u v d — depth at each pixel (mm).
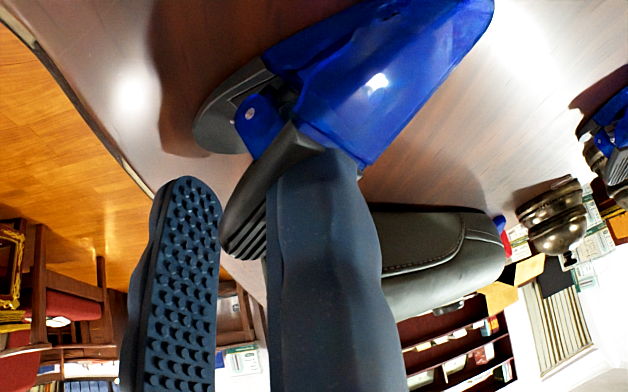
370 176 150
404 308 177
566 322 3561
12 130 647
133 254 1903
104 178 1031
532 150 167
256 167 58
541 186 267
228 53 66
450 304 516
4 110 585
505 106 113
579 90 108
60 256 1640
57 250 1538
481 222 261
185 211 89
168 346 64
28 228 1187
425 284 186
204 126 81
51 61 515
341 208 52
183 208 89
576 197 282
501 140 144
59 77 562
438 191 197
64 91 610
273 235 54
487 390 2969
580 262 2373
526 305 3630
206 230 94
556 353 3364
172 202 86
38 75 538
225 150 94
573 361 3328
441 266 199
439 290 197
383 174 151
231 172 117
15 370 1284
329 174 57
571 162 217
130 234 1580
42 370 2385
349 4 60
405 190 180
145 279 71
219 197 134
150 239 81
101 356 2380
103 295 1699
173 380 61
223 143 91
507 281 2848
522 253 2406
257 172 58
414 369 3052
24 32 444
